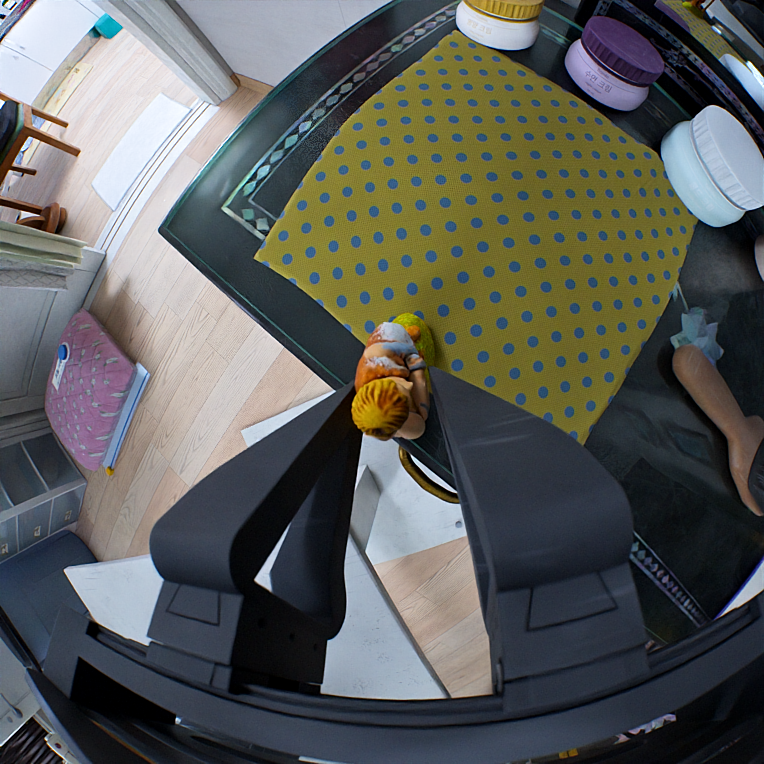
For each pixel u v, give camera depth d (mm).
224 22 467
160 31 434
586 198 169
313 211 189
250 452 73
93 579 259
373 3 289
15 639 493
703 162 116
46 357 957
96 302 1007
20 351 805
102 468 1087
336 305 194
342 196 186
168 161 910
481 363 188
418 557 962
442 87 169
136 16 331
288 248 193
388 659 219
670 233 162
